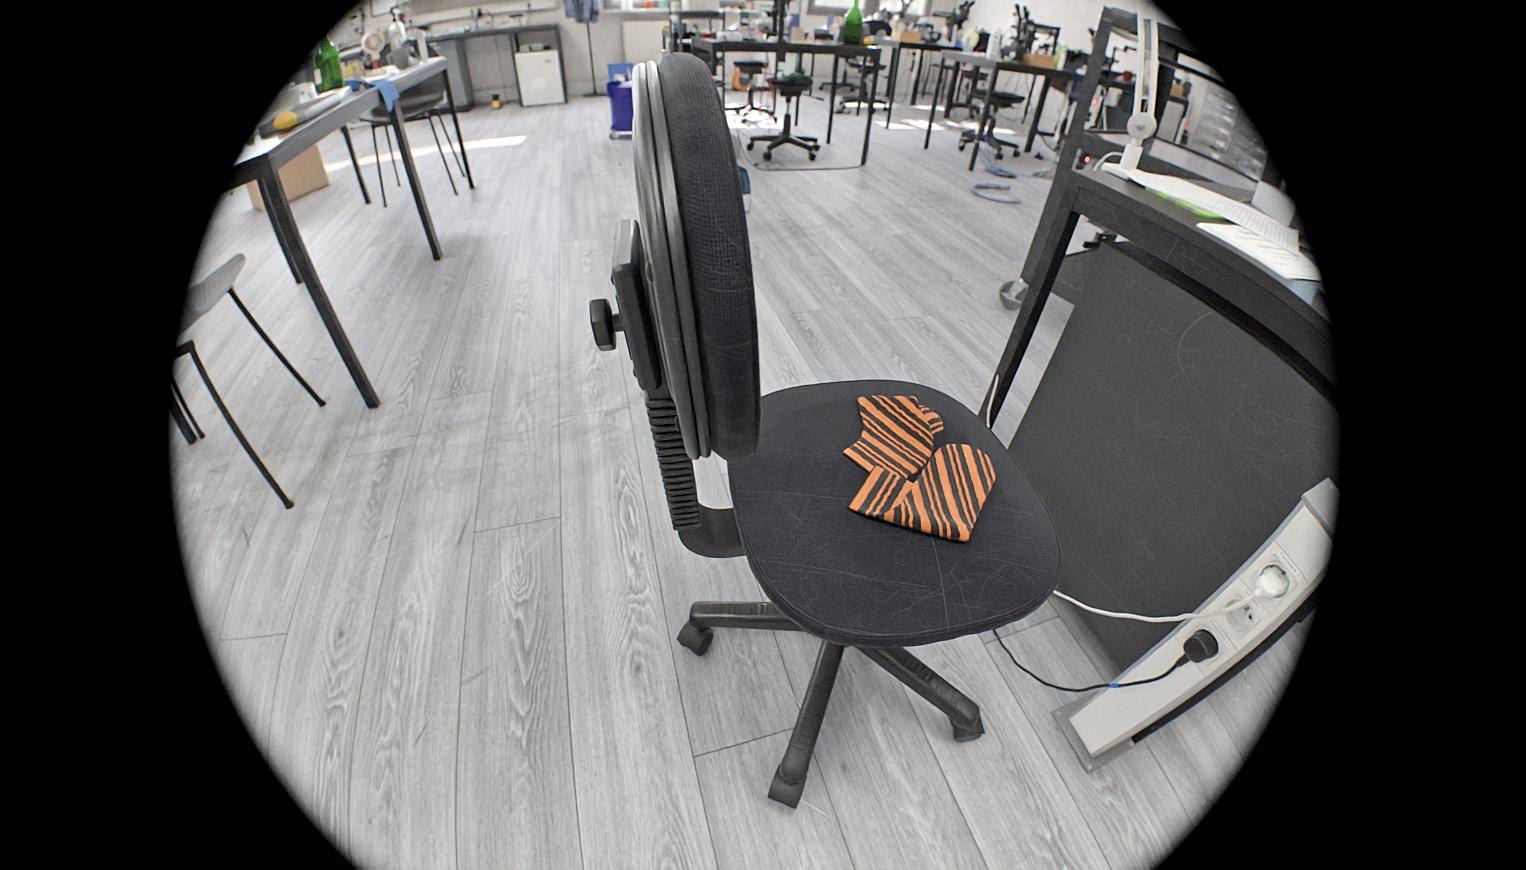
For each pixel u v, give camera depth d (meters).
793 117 4.748
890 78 6.082
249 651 0.838
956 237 2.510
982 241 2.492
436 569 1.021
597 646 0.922
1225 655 0.540
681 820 0.721
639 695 0.861
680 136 0.235
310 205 2.828
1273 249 0.584
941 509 0.574
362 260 2.159
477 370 1.541
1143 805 0.718
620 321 0.417
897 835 0.711
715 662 0.910
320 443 1.279
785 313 1.859
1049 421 0.977
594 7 4.893
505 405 1.421
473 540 1.081
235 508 1.094
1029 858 0.678
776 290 1.992
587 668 0.891
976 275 2.179
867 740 0.817
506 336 1.688
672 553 1.080
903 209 2.790
